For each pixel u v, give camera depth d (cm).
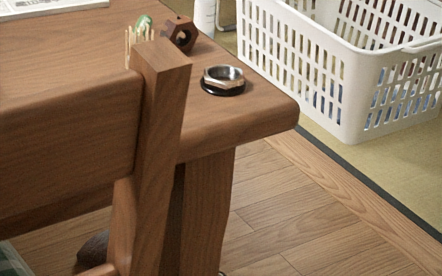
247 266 169.6
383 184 195.7
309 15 247.4
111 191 82.7
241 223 180.6
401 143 210.4
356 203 188.7
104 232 168.0
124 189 67.5
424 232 181.9
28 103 56.0
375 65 194.9
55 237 173.0
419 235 180.9
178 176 85.6
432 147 209.9
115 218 70.2
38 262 166.6
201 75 85.4
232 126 78.8
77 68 85.0
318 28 200.7
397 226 182.9
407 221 184.6
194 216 87.9
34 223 79.4
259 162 199.6
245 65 87.8
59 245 171.1
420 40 198.8
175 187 86.7
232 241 175.6
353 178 196.5
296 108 82.3
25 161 58.0
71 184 61.9
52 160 59.4
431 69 207.9
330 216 184.6
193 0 271.2
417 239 179.8
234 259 171.1
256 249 174.0
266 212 184.3
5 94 80.0
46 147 58.3
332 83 230.5
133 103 60.6
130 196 66.9
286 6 209.4
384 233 180.7
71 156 60.2
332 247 176.1
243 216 182.6
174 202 87.6
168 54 60.5
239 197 188.0
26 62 85.3
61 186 61.4
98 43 89.6
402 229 182.2
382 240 179.1
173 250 91.1
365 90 198.6
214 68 84.4
